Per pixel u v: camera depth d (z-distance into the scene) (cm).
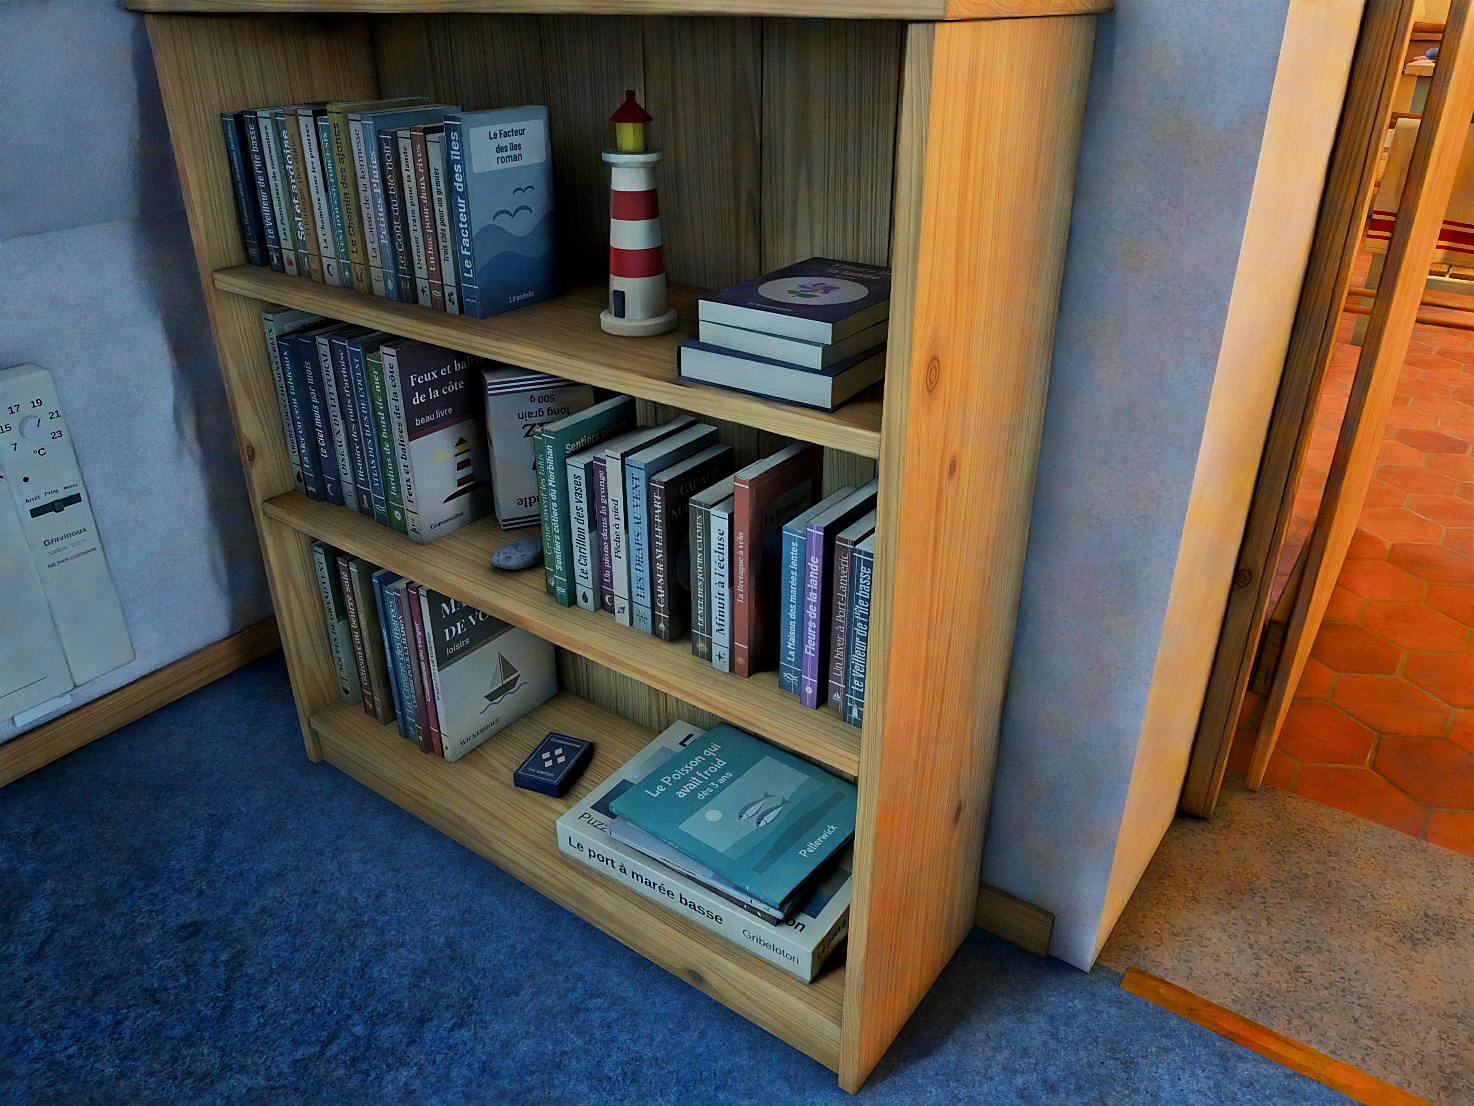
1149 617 98.3
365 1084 106.2
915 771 93.4
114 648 146.4
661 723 142.7
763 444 114.8
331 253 111.4
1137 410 91.9
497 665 140.0
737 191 104.9
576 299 107.5
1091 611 101.6
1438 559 202.8
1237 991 115.7
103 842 136.4
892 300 70.3
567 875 122.0
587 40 108.7
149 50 119.3
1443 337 331.2
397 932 123.5
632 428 109.9
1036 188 80.3
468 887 129.8
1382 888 128.8
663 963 118.5
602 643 103.5
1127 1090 105.4
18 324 133.0
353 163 104.3
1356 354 315.5
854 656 89.1
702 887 112.1
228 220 119.4
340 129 102.8
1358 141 102.5
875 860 91.3
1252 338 95.7
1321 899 127.3
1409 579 196.0
